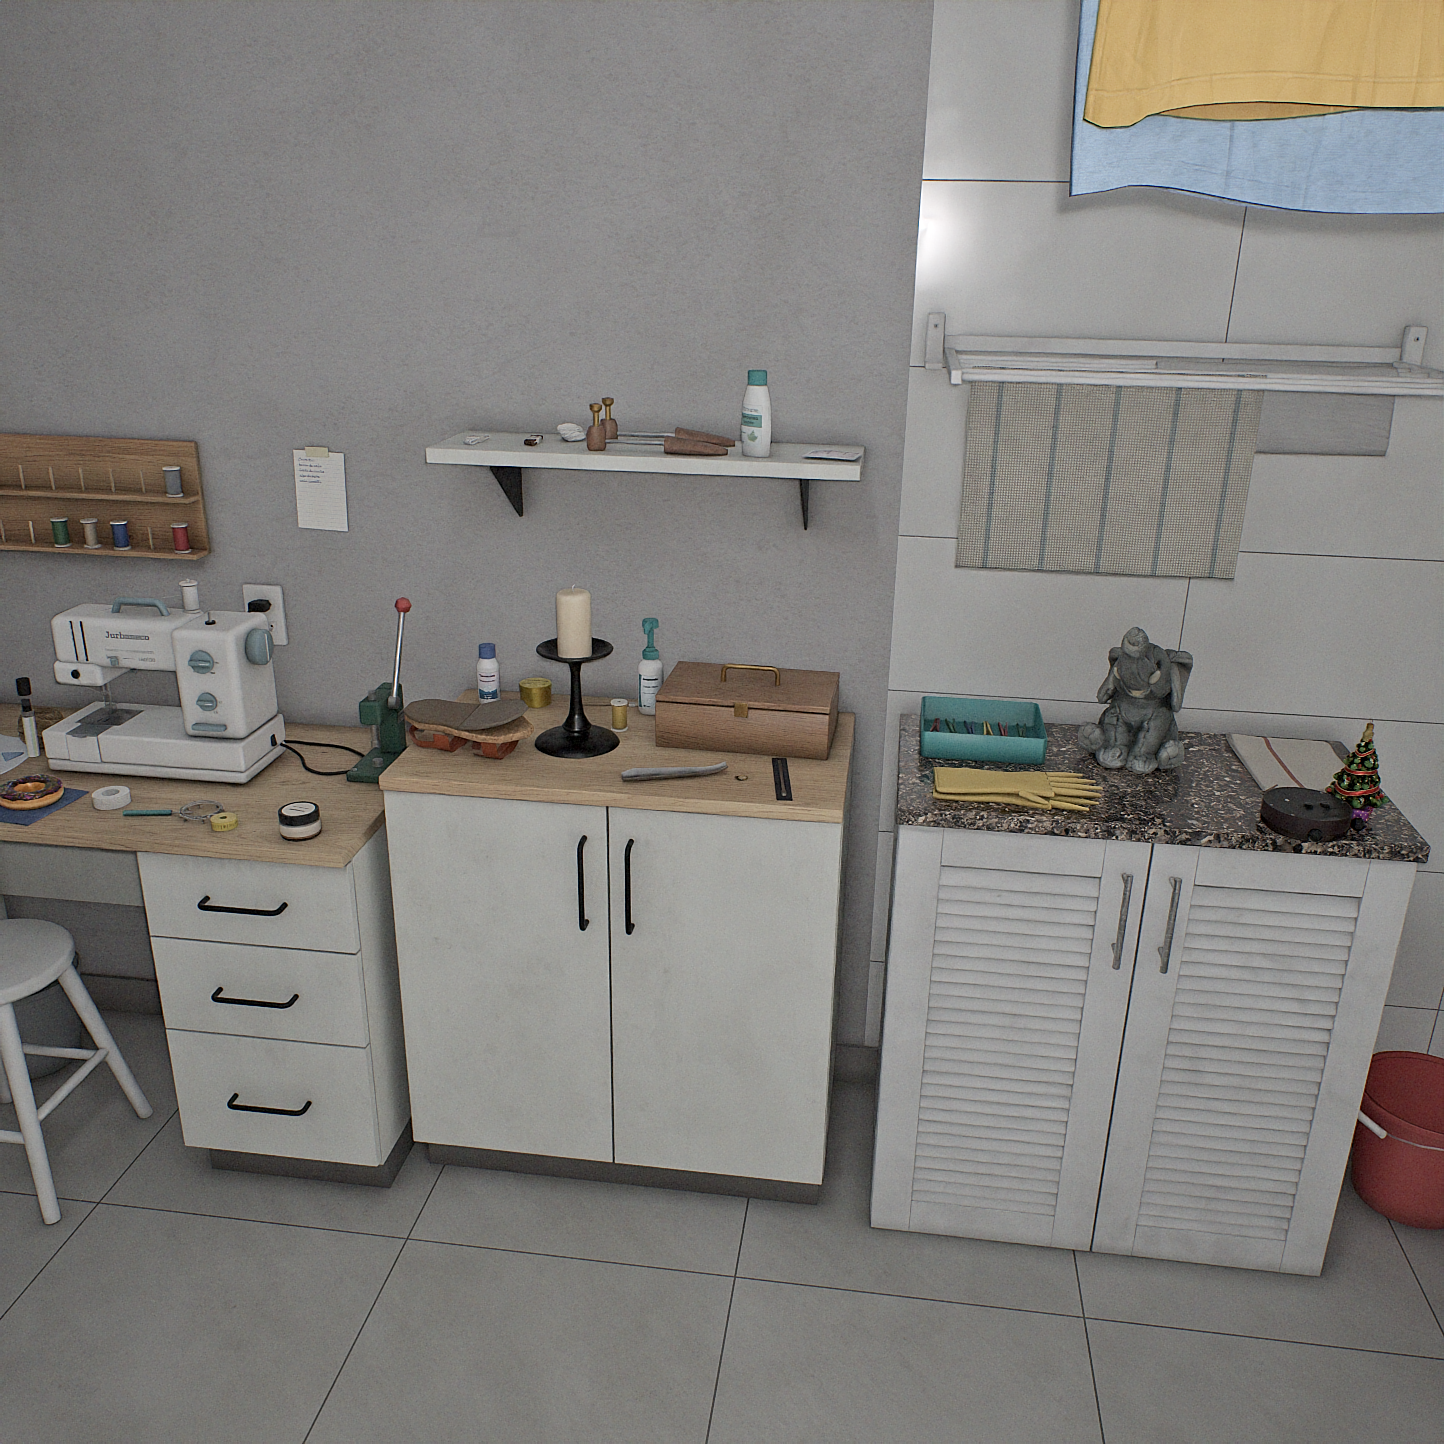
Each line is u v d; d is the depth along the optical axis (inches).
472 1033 91.41
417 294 90.85
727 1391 79.77
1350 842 77.26
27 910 114.88
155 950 88.13
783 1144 91.24
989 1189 90.91
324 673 102.49
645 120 84.81
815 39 81.77
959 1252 91.09
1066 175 82.63
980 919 83.45
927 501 91.25
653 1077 90.67
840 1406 78.90
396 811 85.73
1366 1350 83.66
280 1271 88.25
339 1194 95.39
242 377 94.71
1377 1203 95.33
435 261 89.87
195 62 87.28
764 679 92.43
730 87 83.42
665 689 90.00
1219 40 34.17
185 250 91.93
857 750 98.75
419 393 93.36
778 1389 79.98
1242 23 33.89
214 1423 76.95
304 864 83.09
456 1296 86.47
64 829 85.17
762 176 85.07
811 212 85.46
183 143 89.29
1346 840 77.30
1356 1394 80.43
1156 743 85.96
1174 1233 89.78
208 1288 86.72
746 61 82.75
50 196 91.84
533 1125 93.63
